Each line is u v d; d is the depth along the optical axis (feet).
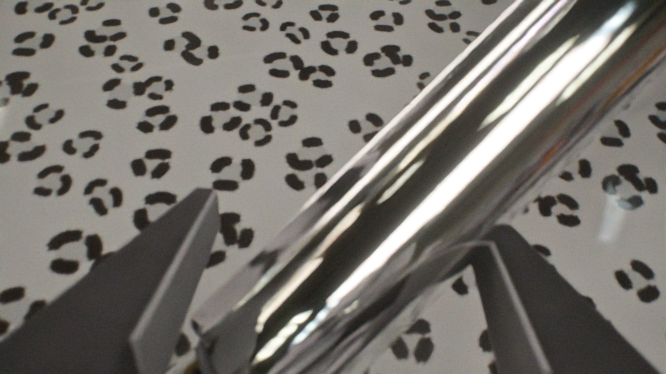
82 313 0.240
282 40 0.964
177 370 0.308
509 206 0.307
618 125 0.904
